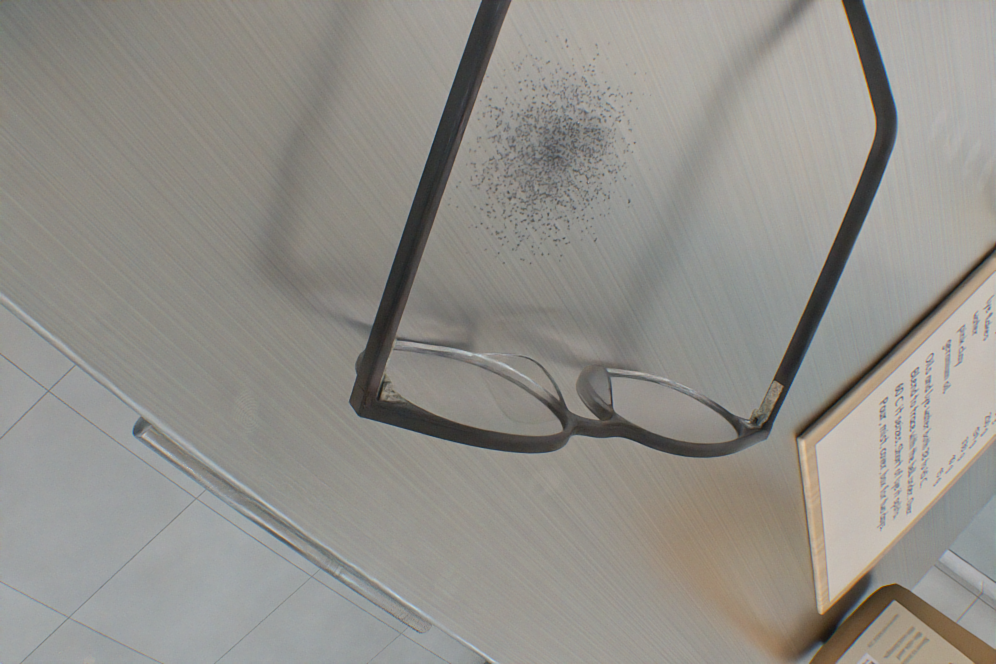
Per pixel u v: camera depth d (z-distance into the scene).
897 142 0.263
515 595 0.264
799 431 0.313
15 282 0.141
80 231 0.144
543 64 0.180
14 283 0.141
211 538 1.247
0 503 1.032
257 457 0.188
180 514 1.197
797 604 0.397
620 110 0.196
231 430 0.181
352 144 0.165
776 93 0.222
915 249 0.301
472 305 0.200
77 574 1.146
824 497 0.344
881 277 0.296
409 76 0.165
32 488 1.049
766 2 0.205
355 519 0.212
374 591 0.370
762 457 0.307
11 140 0.130
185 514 1.202
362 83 0.160
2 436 0.995
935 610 0.421
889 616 0.425
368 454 0.205
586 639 0.301
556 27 0.177
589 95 0.190
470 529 0.237
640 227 0.218
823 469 0.331
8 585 1.091
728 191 0.229
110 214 0.146
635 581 0.299
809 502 0.340
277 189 0.161
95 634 1.210
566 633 0.292
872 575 0.440
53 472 1.057
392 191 0.175
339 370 0.189
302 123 0.158
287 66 0.151
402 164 0.173
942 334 0.337
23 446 1.017
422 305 0.193
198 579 1.269
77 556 1.133
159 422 0.170
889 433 0.352
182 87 0.142
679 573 0.314
